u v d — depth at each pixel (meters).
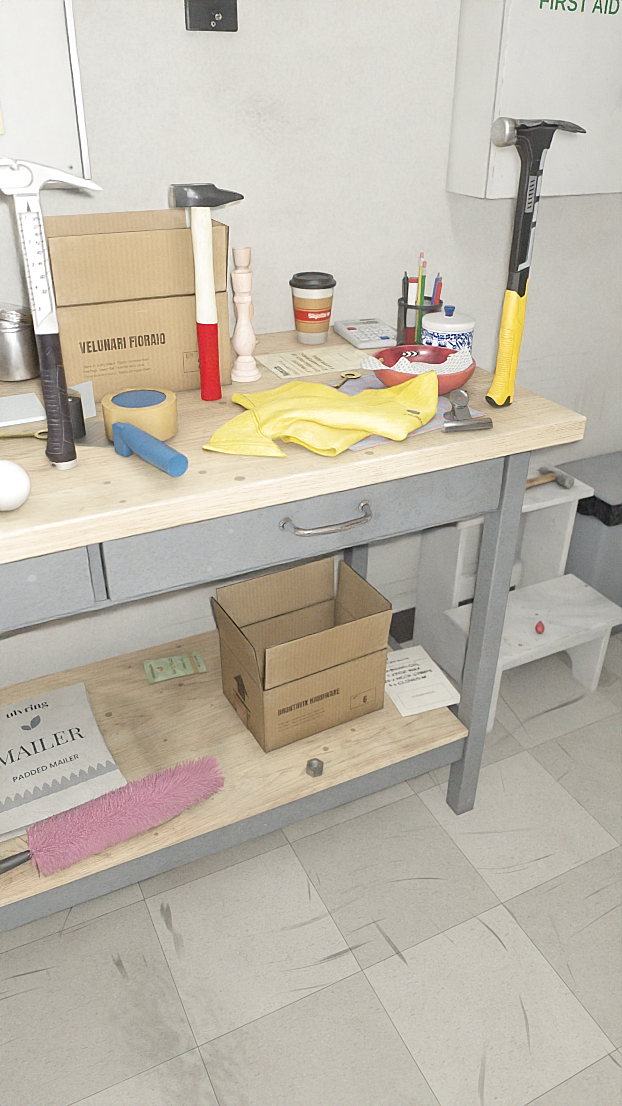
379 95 1.485
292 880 1.543
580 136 1.543
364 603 1.575
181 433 1.144
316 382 1.342
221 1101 1.198
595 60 1.480
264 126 1.421
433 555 1.936
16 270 1.351
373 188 1.567
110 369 1.231
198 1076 1.229
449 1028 1.297
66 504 0.950
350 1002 1.334
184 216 1.361
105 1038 1.278
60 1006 1.322
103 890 1.324
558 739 1.882
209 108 1.366
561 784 1.760
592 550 2.045
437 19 1.465
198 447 1.100
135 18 1.254
